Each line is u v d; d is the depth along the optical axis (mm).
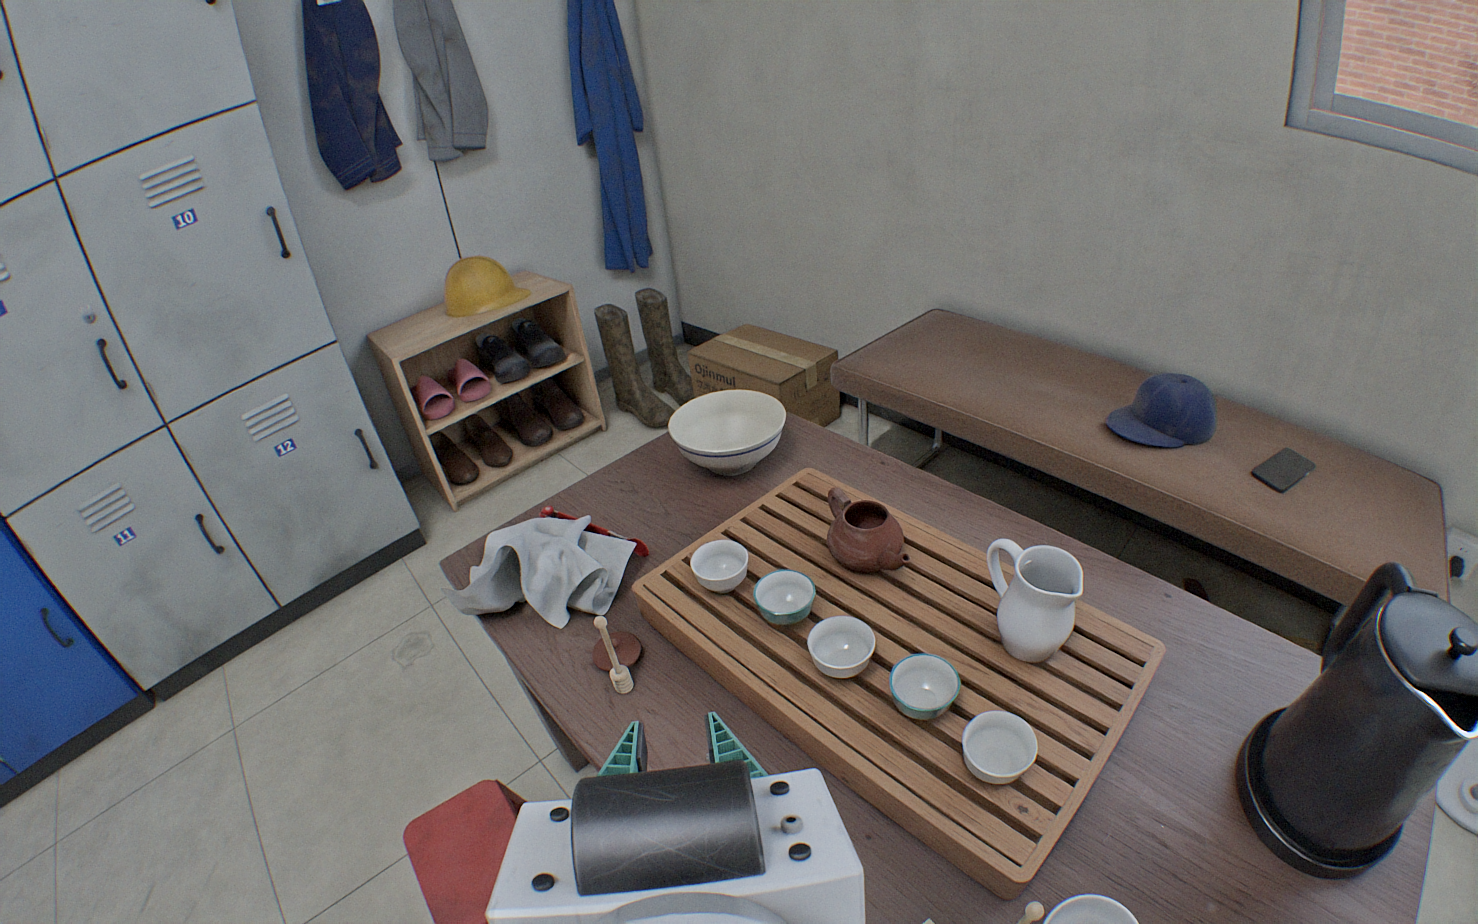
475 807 849
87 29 677
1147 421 1072
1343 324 938
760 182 1916
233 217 1046
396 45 1451
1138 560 1409
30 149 689
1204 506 925
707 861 142
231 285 1095
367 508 1516
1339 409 1008
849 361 1433
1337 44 770
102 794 1005
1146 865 435
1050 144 1227
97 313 900
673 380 2225
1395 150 760
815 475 849
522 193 1926
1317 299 959
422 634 1430
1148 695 571
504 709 1243
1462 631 297
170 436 1095
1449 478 866
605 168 2025
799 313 2084
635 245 2241
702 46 1785
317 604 1521
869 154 1583
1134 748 528
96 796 998
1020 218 1372
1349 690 363
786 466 961
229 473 1223
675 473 973
